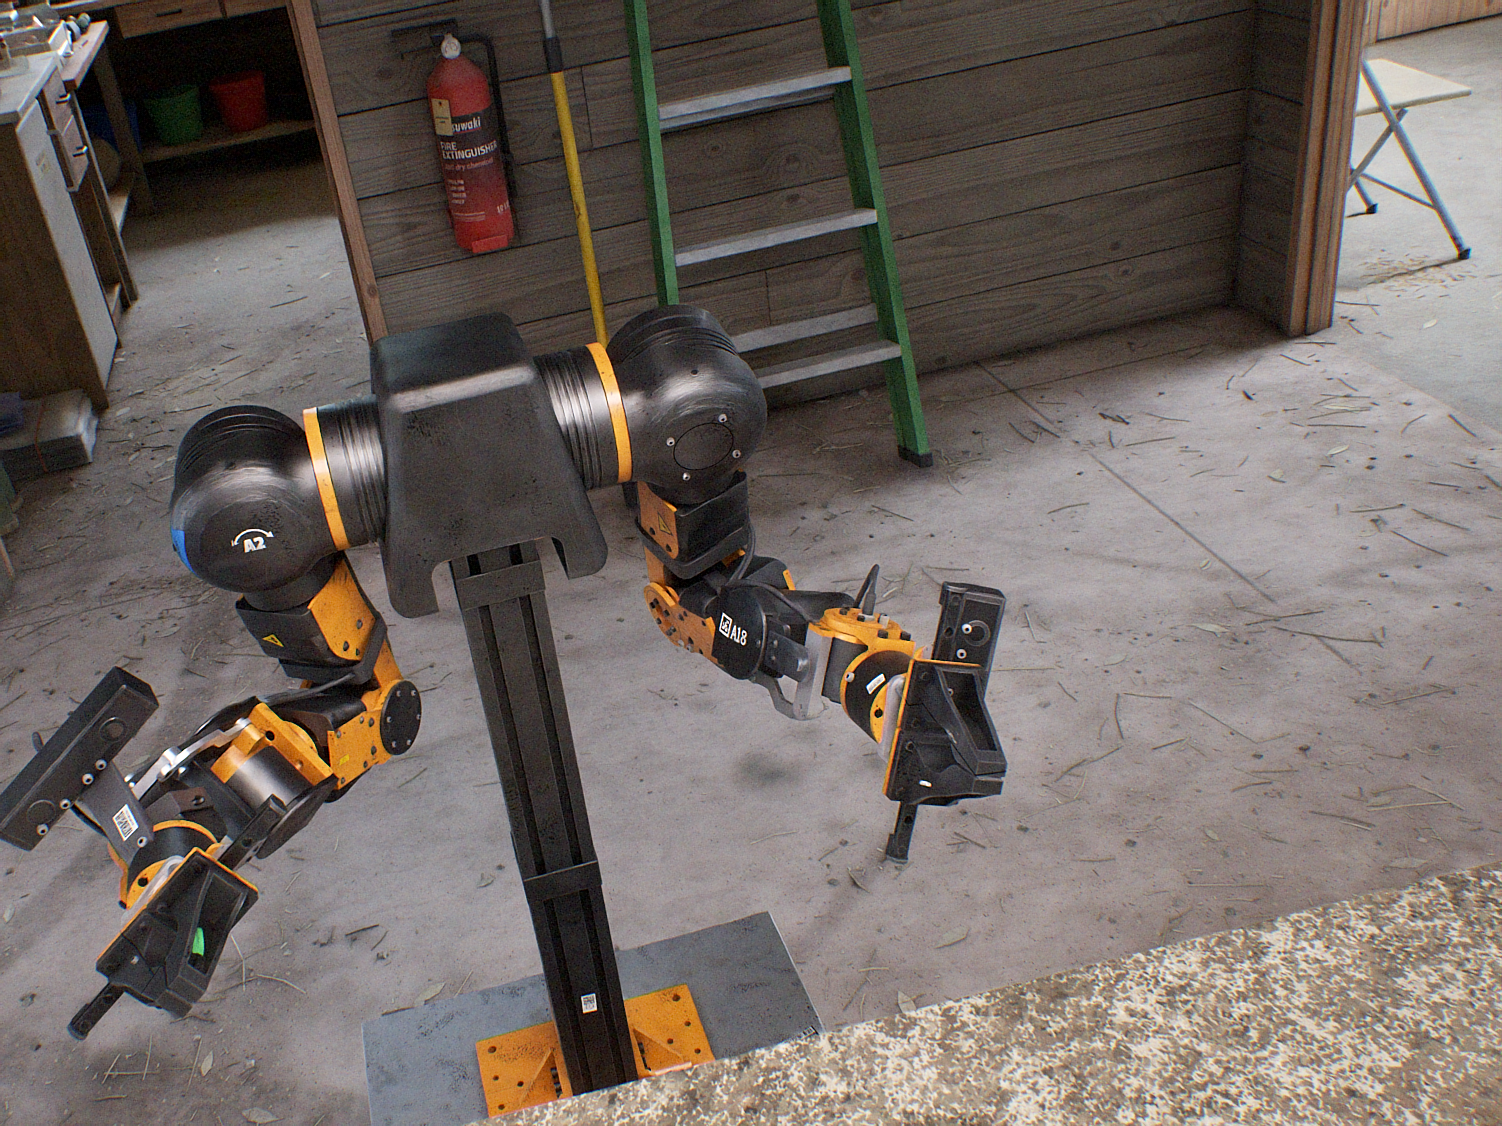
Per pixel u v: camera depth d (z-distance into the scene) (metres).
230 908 0.802
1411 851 2.088
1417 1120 0.929
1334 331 3.564
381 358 0.965
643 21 2.871
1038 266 3.627
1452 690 2.370
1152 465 3.144
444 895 2.326
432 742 2.686
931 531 3.052
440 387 0.910
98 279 4.762
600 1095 1.045
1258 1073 0.976
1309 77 3.280
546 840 1.130
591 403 0.953
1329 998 1.019
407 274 3.310
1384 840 2.114
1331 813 2.172
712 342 0.978
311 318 4.839
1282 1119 0.944
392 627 3.059
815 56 3.266
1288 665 2.491
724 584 1.073
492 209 3.135
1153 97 3.477
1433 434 3.072
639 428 0.957
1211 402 3.349
